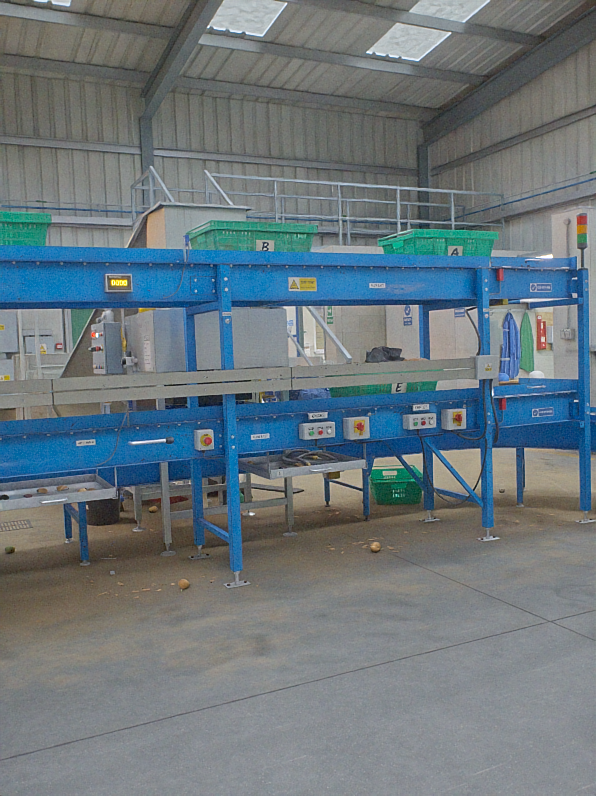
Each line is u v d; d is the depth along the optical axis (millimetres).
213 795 1948
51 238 11941
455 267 4217
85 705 2478
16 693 2586
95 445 3420
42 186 11853
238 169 13250
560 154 11868
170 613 3324
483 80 13086
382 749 2139
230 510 3638
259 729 2278
